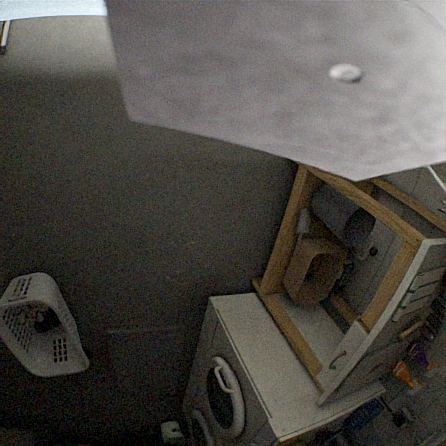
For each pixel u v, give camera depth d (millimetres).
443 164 1112
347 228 1395
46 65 869
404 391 1247
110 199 1260
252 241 1651
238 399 1285
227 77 65
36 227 1194
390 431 1260
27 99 909
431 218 1121
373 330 902
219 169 1361
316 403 1166
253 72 60
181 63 62
